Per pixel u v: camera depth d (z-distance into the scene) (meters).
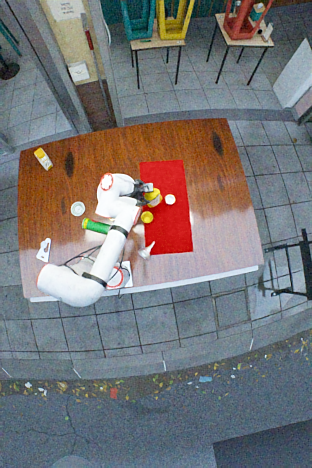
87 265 1.066
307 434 2.012
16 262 2.247
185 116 2.519
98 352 2.102
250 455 1.980
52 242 1.411
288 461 1.970
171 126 1.541
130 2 2.500
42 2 0.930
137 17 2.706
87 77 1.469
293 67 2.106
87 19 1.039
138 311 2.174
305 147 2.476
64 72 1.328
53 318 2.158
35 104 2.587
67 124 2.512
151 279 1.375
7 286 2.204
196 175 1.479
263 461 1.970
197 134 1.530
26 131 2.512
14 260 2.250
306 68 1.942
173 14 2.714
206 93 2.586
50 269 0.764
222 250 1.401
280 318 2.142
